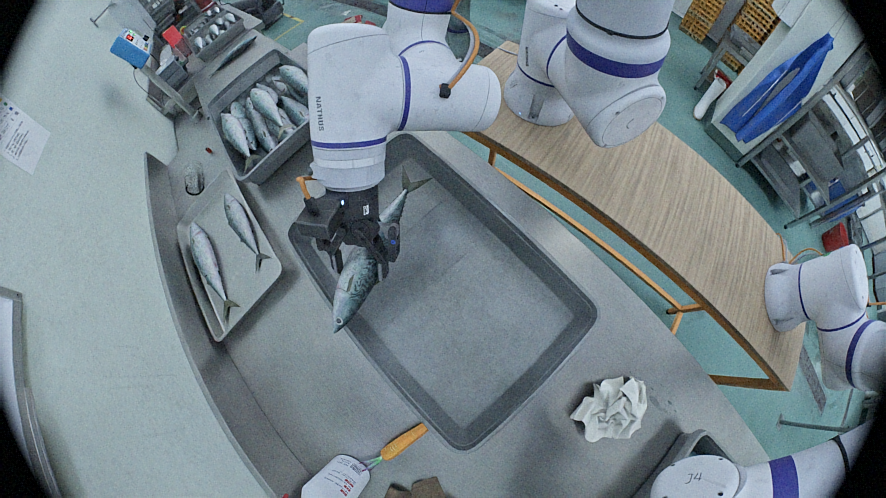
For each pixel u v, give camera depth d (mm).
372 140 298
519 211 562
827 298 208
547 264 468
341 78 244
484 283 518
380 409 454
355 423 447
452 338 489
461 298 512
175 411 279
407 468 412
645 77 273
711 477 118
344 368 484
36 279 120
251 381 480
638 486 343
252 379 482
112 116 496
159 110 921
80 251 242
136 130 640
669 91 1744
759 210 1321
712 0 1487
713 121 1455
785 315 338
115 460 120
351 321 466
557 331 476
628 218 509
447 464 411
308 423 448
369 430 441
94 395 150
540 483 380
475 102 317
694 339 1131
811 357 833
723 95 1436
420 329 499
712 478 116
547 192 1496
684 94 1733
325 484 308
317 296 535
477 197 519
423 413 398
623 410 376
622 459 373
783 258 420
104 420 143
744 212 483
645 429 387
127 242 396
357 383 473
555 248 530
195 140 761
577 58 311
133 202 481
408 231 564
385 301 521
